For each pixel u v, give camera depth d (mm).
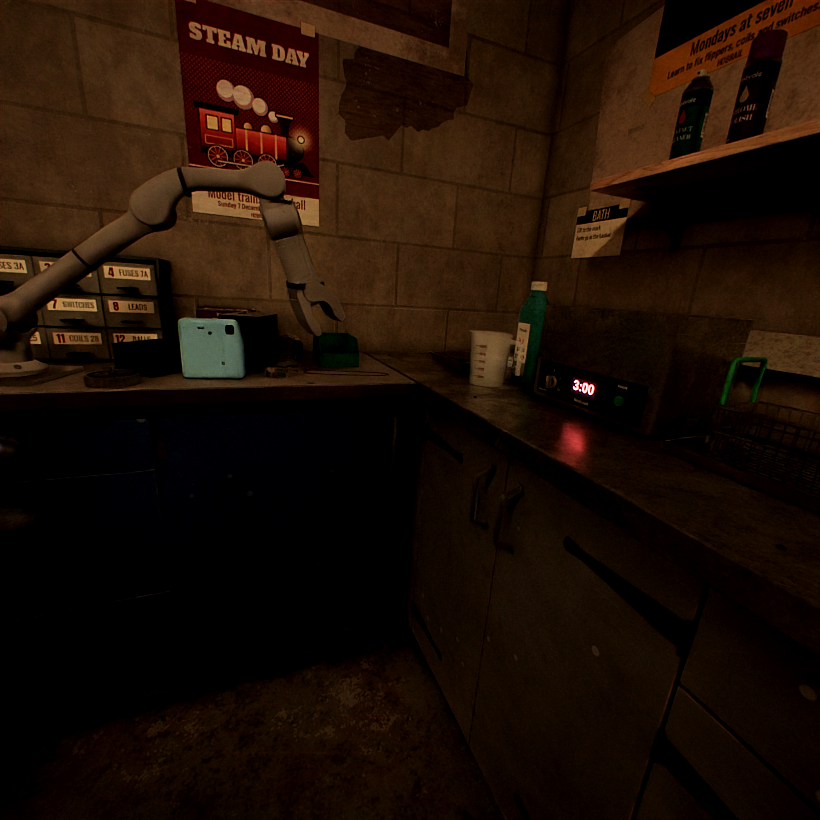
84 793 885
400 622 1393
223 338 873
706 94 835
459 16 1229
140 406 810
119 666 948
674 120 1044
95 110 995
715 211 968
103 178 1036
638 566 499
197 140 1082
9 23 903
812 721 349
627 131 1169
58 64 949
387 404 1008
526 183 1464
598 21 1238
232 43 1051
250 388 852
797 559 371
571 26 1335
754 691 389
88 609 886
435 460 1020
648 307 1140
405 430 1199
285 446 943
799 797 361
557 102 1410
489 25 1267
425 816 883
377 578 1153
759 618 382
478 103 1323
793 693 361
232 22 1039
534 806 719
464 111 1314
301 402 927
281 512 987
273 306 1271
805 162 745
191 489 893
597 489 506
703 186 931
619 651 532
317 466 987
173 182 773
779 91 842
